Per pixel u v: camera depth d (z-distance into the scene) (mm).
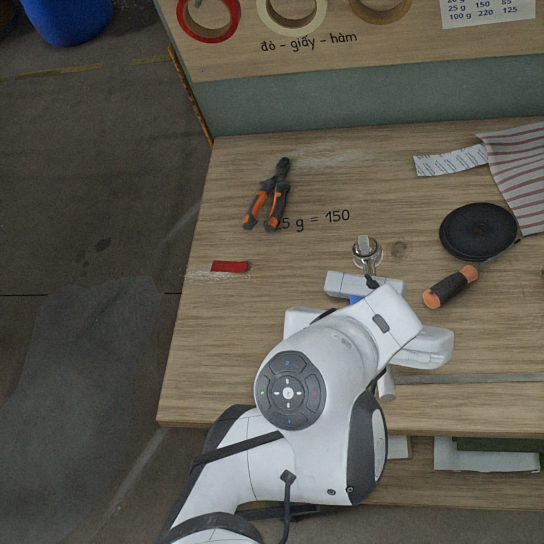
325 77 1319
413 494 1676
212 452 683
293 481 657
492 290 1160
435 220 1258
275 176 1388
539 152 1277
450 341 809
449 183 1294
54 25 3129
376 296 737
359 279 807
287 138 1447
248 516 700
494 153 1288
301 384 619
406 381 1110
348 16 1171
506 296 1148
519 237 1200
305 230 1313
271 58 1271
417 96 1332
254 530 565
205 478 646
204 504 612
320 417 615
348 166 1370
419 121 1389
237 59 1283
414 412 1082
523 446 1144
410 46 1209
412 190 1305
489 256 1180
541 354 1083
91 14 3152
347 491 653
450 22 1154
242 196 1392
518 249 1189
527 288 1147
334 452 643
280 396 627
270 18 1121
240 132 1480
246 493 697
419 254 1229
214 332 1242
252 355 1200
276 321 1224
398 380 1114
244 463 688
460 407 1069
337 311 748
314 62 1268
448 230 1232
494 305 1145
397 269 1223
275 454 676
